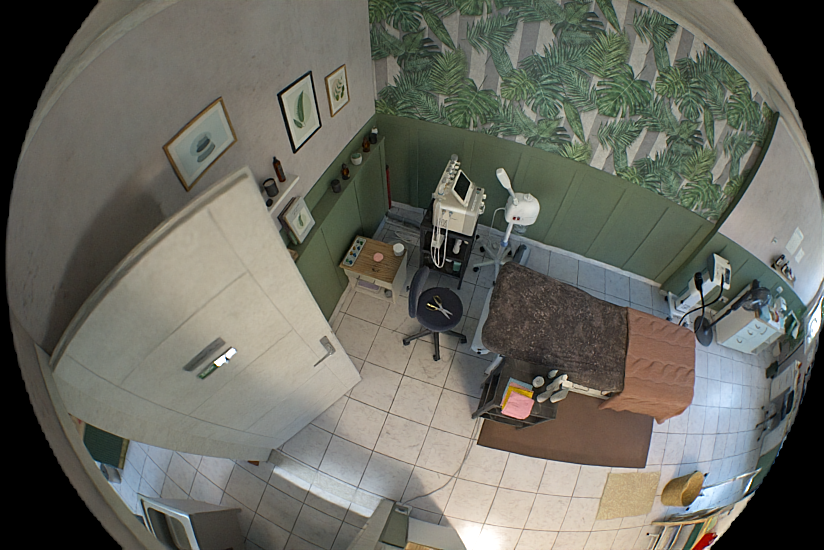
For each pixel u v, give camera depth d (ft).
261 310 3.412
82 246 1.874
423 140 8.607
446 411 7.422
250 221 2.585
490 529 5.559
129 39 1.440
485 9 5.028
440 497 6.143
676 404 5.286
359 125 7.688
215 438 4.169
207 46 2.663
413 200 10.726
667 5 2.431
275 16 3.472
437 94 7.255
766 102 2.444
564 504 5.750
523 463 6.556
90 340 1.578
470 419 7.292
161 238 1.949
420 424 7.234
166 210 3.126
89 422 1.581
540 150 7.476
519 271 6.995
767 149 3.294
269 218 2.852
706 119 4.426
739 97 3.234
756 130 3.401
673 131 5.258
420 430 7.146
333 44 5.231
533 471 6.407
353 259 7.968
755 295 5.469
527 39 5.288
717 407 6.414
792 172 2.714
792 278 4.414
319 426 7.113
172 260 2.112
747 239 5.598
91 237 1.999
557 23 4.692
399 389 7.746
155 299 2.131
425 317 7.075
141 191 2.630
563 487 6.048
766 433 4.353
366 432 7.089
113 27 0.993
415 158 9.208
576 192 8.073
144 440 2.586
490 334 6.123
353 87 6.680
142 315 2.068
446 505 6.017
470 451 6.818
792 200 3.240
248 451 5.525
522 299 6.633
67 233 1.602
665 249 8.076
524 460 6.600
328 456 6.678
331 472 6.440
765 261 5.487
